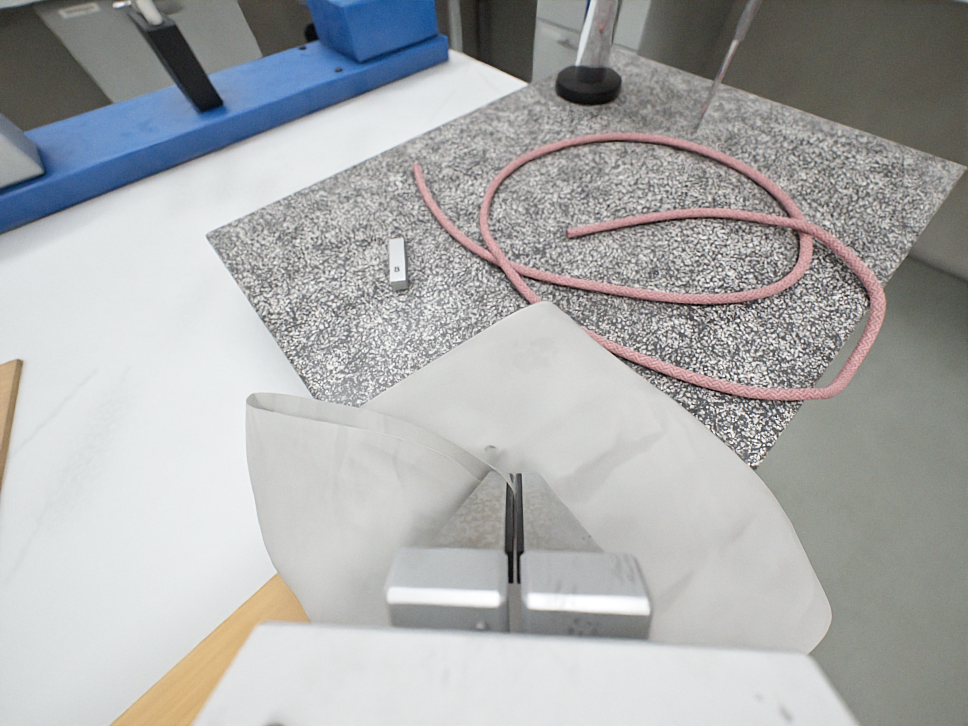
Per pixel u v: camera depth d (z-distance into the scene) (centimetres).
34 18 128.9
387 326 18.6
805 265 19.4
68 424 24.2
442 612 6.6
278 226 23.2
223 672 14.1
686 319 18.3
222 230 23.1
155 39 35.6
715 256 20.7
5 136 32.4
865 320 133.8
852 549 94.8
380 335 18.3
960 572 91.4
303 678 5.4
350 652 5.7
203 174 39.8
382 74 49.1
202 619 18.2
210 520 20.7
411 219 23.2
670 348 17.4
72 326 28.7
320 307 19.4
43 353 27.4
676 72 33.6
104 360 26.9
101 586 19.1
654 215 22.0
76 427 24.0
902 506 99.9
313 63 48.1
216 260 32.4
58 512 21.2
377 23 45.8
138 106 42.7
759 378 16.4
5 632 18.1
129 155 37.5
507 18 228.2
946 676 81.1
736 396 16.0
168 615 18.3
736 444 14.9
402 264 19.9
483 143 27.9
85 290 30.8
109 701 16.6
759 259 20.5
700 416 15.6
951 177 24.0
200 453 22.8
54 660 17.5
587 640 5.7
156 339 27.8
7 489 22.0
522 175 25.5
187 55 37.7
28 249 33.9
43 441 23.6
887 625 86.2
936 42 116.5
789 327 17.9
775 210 22.7
